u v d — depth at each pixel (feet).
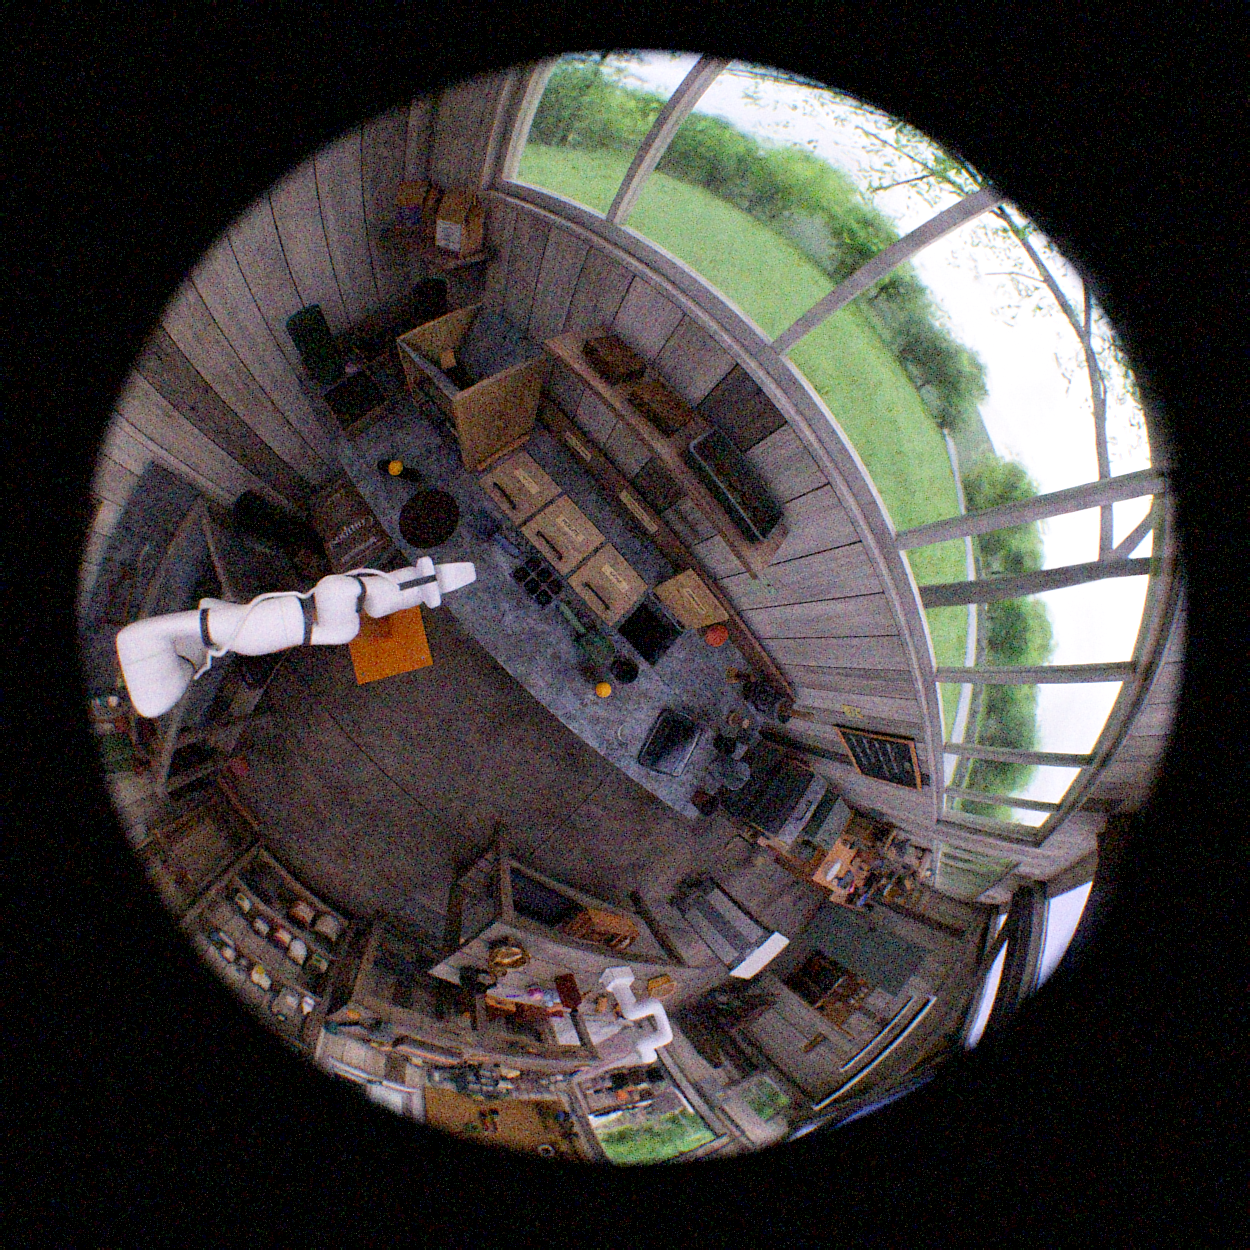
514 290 1.645
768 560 1.893
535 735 5.175
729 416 1.668
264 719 2.876
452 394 1.569
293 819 2.737
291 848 2.483
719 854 6.496
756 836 3.737
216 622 0.430
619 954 2.835
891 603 1.697
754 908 6.938
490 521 2.571
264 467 1.922
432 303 1.568
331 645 3.802
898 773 2.814
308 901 2.022
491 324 1.729
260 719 2.822
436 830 4.147
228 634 0.481
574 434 2.685
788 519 1.954
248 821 2.011
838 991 5.598
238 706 2.186
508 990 1.864
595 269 1.222
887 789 3.360
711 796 3.127
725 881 6.522
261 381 1.078
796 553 2.117
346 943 1.820
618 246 1.071
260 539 2.391
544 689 2.679
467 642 4.881
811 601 2.353
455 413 1.686
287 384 1.460
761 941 3.602
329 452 2.967
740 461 1.755
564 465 2.935
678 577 2.824
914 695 1.978
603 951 2.747
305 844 2.717
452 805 4.374
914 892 5.934
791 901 7.733
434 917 3.600
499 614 2.585
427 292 1.415
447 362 1.944
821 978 6.828
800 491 1.718
